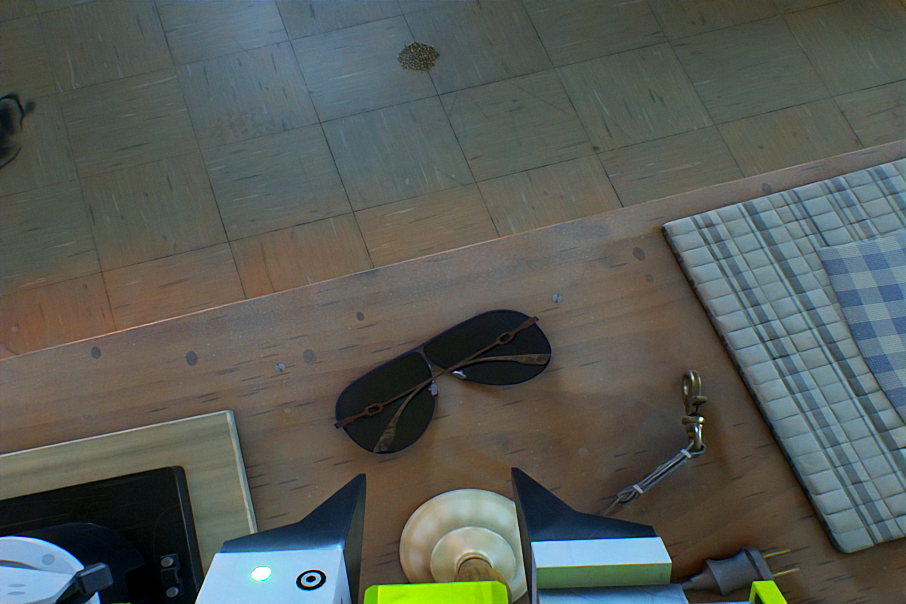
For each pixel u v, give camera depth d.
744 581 0.407
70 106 1.389
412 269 0.483
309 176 1.332
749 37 1.394
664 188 1.306
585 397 0.454
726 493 0.435
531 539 0.218
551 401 0.454
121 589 0.370
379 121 1.362
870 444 0.430
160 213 1.318
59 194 1.335
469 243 1.285
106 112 1.383
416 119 1.361
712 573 0.409
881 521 0.417
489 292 0.476
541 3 1.430
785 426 0.434
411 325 0.471
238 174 1.337
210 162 1.346
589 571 0.204
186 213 1.316
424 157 1.337
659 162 1.321
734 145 1.327
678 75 1.374
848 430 0.433
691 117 1.347
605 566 0.203
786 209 0.476
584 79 1.377
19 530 0.414
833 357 0.446
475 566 0.317
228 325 0.475
